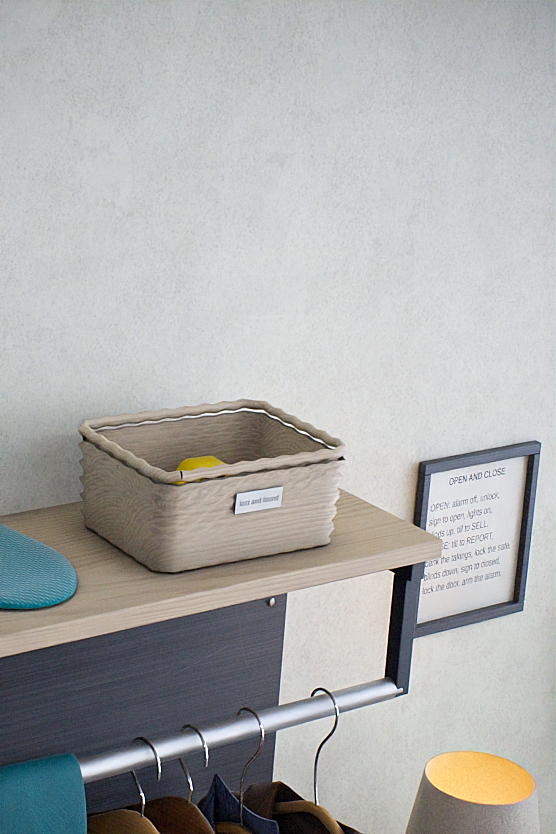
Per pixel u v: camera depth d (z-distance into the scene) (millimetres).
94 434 2604
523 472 3241
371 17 2856
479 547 3220
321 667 3083
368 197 2927
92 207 2653
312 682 3079
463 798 3142
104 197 2660
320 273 2906
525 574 3281
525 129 3081
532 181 3114
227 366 2845
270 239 2839
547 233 3159
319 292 2913
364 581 3095
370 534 2721
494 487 3209
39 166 2592
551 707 3418
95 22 2592
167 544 2523
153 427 2706
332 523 2660
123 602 2452
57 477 2717
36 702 2759
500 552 3251
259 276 2842
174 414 2718
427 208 3000
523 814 2984
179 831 2614
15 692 2735
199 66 2702
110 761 2501
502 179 3076
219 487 2541
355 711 3147
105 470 2598
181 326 2782
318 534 2651
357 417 3011
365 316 2975
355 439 3019
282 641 3001
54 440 2700
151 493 2518
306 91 2818
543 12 3048
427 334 3057
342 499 2833
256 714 2625
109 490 2591
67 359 2683
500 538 3244
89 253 2666
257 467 2559
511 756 3386
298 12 2779
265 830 2640
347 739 3150
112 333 2717
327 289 2921
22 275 2613
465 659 3267
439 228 3023
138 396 2765
